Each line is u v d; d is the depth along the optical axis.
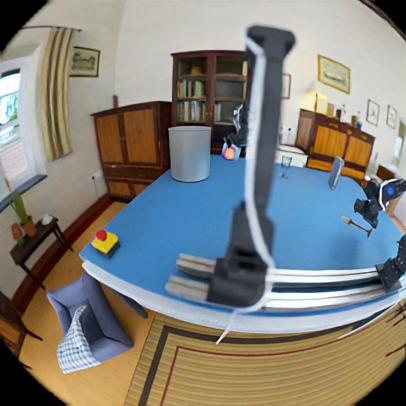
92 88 1.292
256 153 0.244
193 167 0.867
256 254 0.312
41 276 0.766
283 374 0.423
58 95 0.782
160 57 1.442
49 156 0.924
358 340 0.414
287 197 0.803
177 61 1.205
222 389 0.385
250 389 0.367
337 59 1.012
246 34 0.150
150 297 0.334
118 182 1.846
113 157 1.671
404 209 1.469
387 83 0.798
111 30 1.000
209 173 1.009
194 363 0.554
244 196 0.796
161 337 0.693
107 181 1.872
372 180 0.360
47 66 0.464
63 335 0.429
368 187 0.381
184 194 0.793
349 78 1.091
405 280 0.189
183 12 1.016
